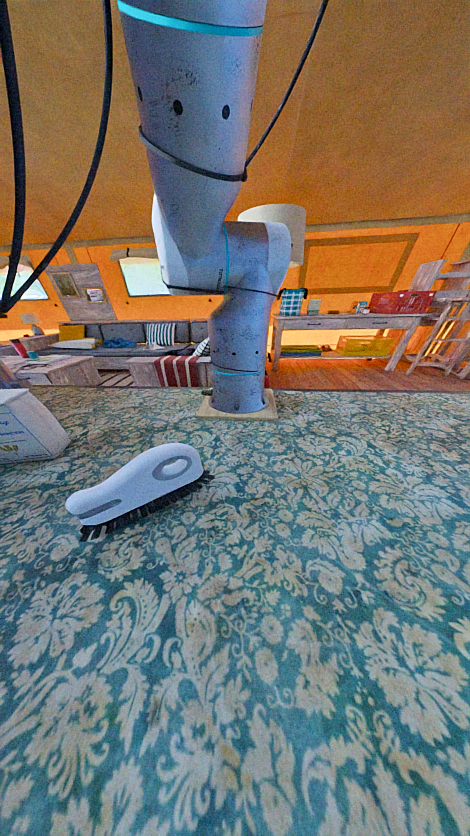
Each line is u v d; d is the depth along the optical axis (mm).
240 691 148
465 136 1435
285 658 161
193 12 132
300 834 108
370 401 557
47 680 155
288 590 199
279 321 2449
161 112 173
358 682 150
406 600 190
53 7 911
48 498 303
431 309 2710
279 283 352
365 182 1792
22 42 1005
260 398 498
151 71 156
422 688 147
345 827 109
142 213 2178
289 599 193
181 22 135
